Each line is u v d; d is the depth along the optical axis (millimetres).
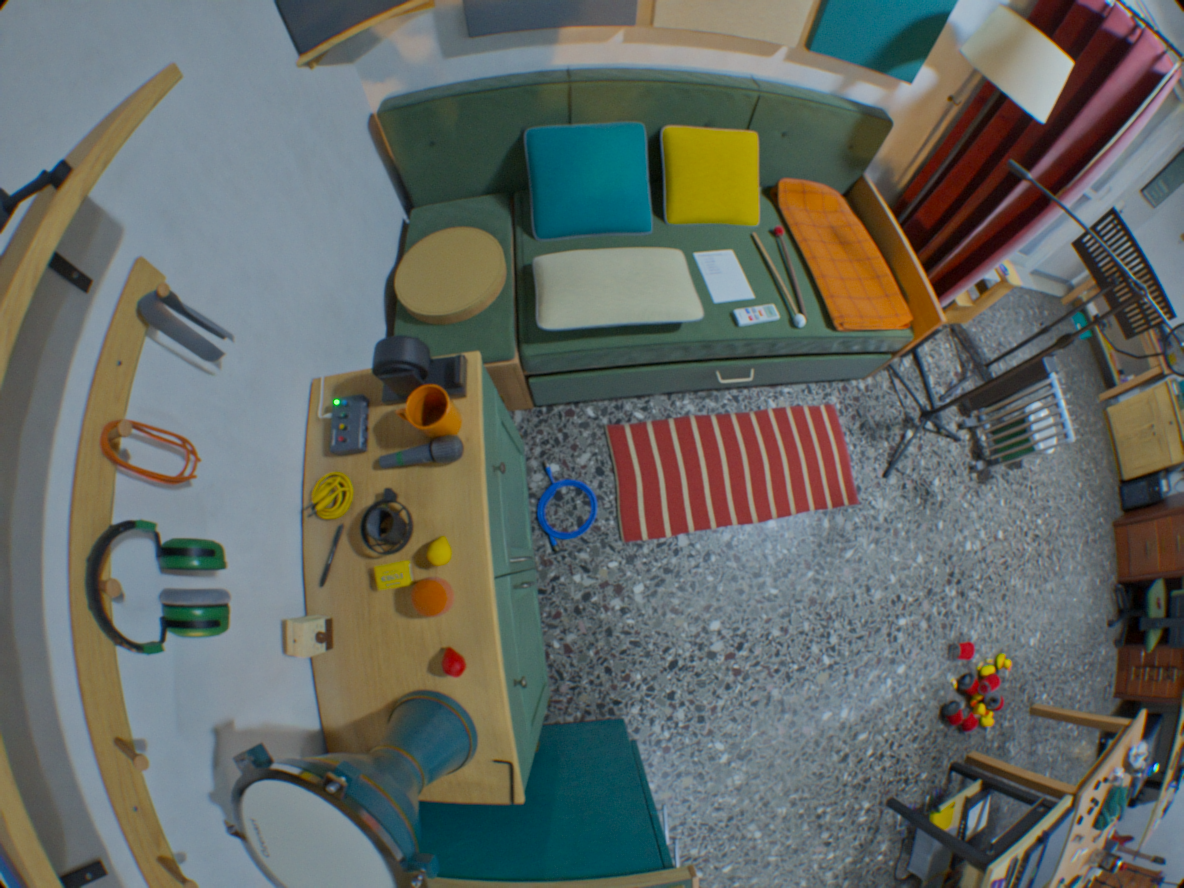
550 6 748
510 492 1088
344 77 786
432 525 717
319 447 751
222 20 284
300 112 634
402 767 412
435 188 1294
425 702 597
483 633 668
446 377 768
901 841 1027
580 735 1108
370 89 929
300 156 680
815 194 1322
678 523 1456
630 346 1192
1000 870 406
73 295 213
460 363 749
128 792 155
